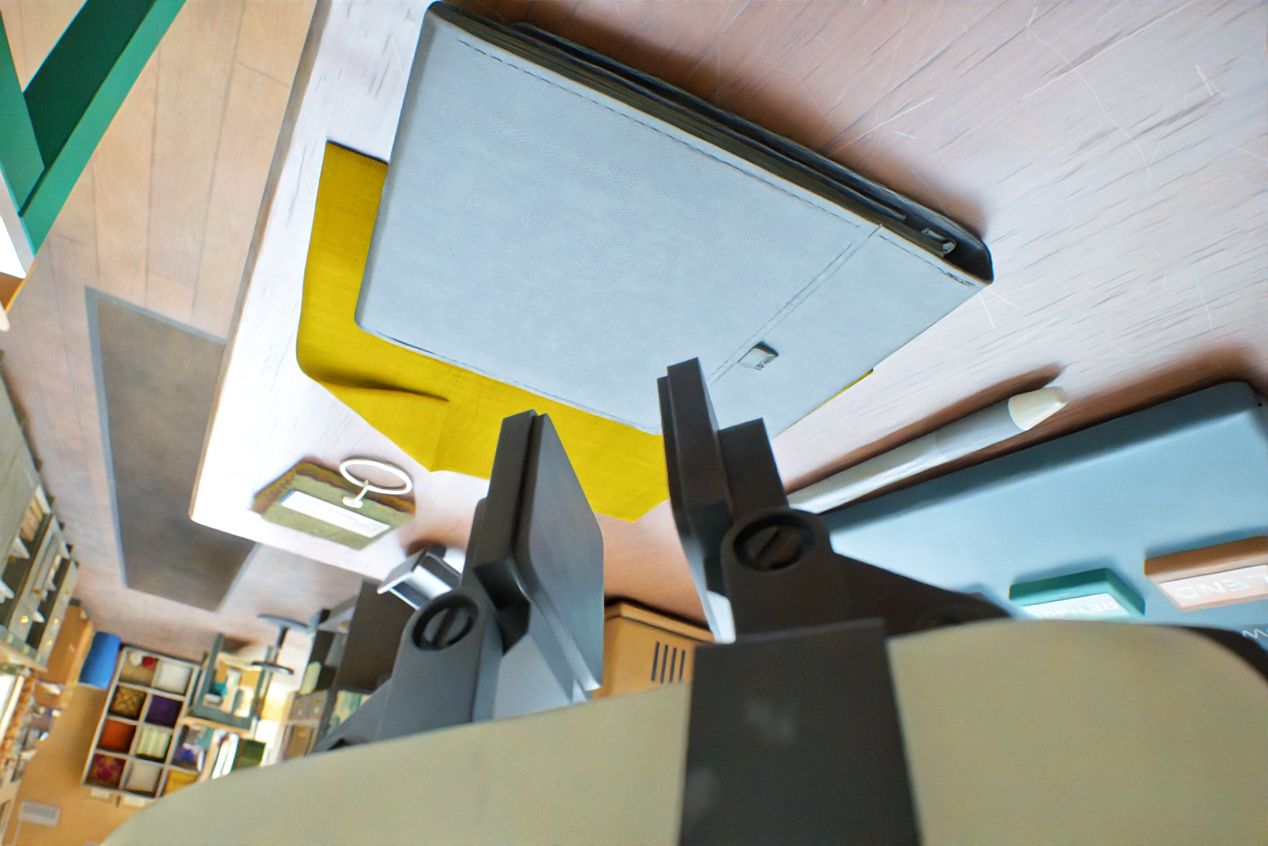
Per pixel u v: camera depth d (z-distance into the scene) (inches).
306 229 8.30
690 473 3.74
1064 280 6.90
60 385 101.11
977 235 6.65
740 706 2.00
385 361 10.64
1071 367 8.04
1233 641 2.46
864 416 9.81
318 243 8.41
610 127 5.73
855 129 5.91
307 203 7.90
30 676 225.67
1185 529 8.93
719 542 3.64
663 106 5.70
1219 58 4.56
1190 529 8.89
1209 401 7.56
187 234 65.82
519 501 4.20
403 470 14.30
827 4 4.99
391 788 2.30
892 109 5.67
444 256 7.33
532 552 3.93
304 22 44.15
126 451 120.59
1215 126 5.05
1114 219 6.11
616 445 11.78
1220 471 7.91
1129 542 9.55
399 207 6.88
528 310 7.88
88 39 17.11
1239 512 8.31
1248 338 6.96
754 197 6.11
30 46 47.82
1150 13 4.44
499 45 5.27
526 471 4.43
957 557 11.32
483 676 3.44
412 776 2.31
